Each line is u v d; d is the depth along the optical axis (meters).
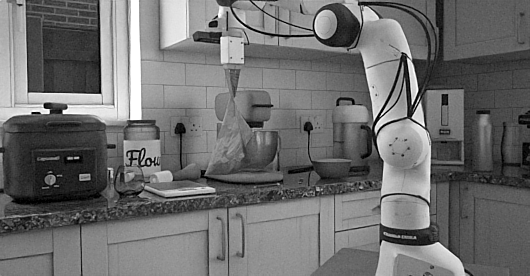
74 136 1.325
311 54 2.116
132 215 1.272
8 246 1.141
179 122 1.979
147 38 1.914
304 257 1.639
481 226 1.962
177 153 1.987
